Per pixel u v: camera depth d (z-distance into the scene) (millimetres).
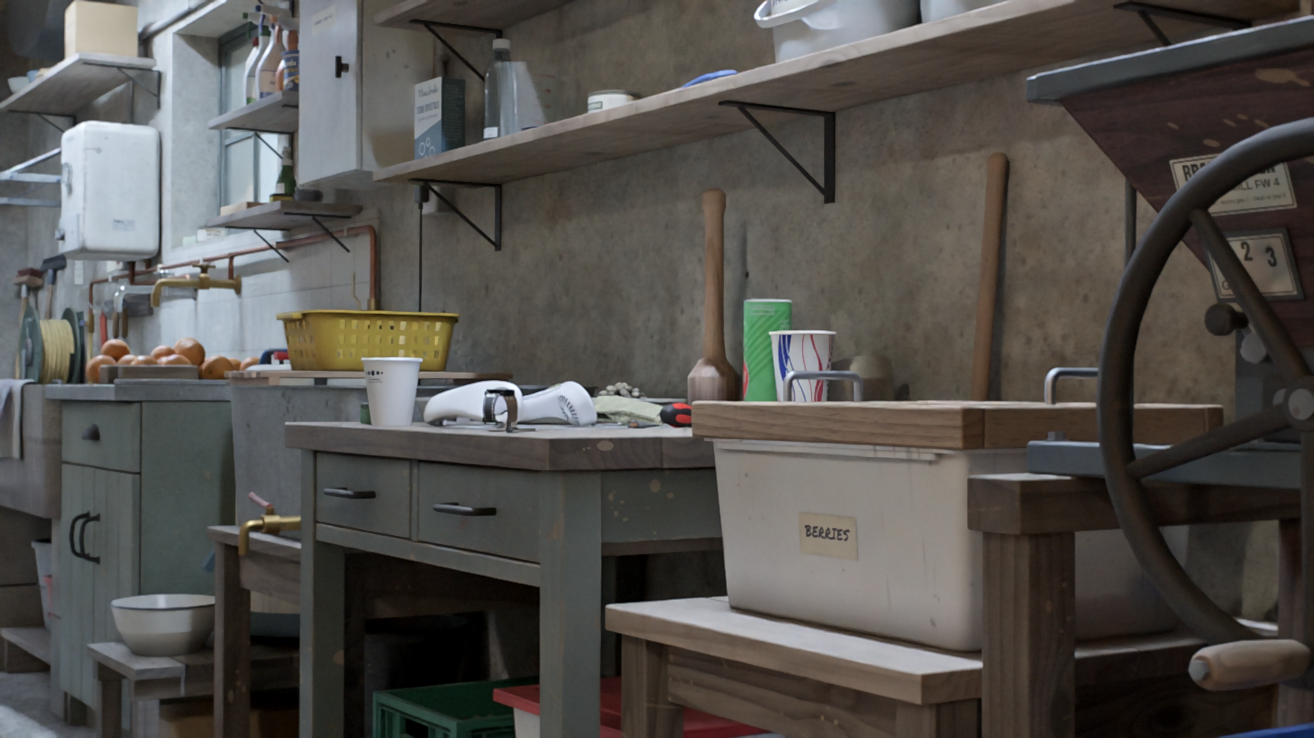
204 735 3562
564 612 2035
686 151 2973
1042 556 1529
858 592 1809
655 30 3062
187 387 3856
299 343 3312
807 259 2677
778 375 2295
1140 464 1347
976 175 2354
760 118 2685
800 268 2692
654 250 3058
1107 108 1451
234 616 3329
